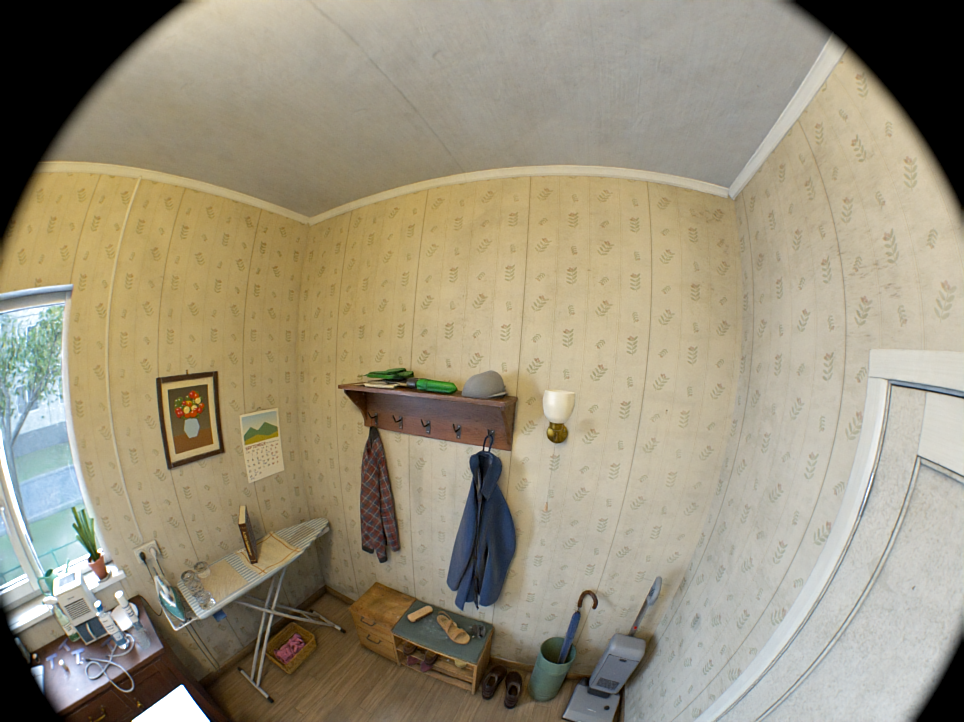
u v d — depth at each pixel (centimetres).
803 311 49.6
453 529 149.7
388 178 111.3
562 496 128.3
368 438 149.6
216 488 117.6
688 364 101.6
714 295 92.1
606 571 127.7
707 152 59.3
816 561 36.1
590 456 121.3
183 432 96.4
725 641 61.5
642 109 51.2
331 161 88.3
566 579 135.0
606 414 116.2
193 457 102.2
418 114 66.7
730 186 72.3
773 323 67.0
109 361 52.0
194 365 99.2
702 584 93.7
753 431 80.5
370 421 151.7
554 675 122.4
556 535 132.5
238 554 118.8
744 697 37.6
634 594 125.0
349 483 168.3
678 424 107.1
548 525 132.8
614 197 96.4
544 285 114.3
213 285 98.9
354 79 43.1
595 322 110.9
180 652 70.7
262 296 131.2
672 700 73.0
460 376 133.1
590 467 122.1
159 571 74.9
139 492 70.8
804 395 52.0
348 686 124.7
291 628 156.3
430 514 152.5
